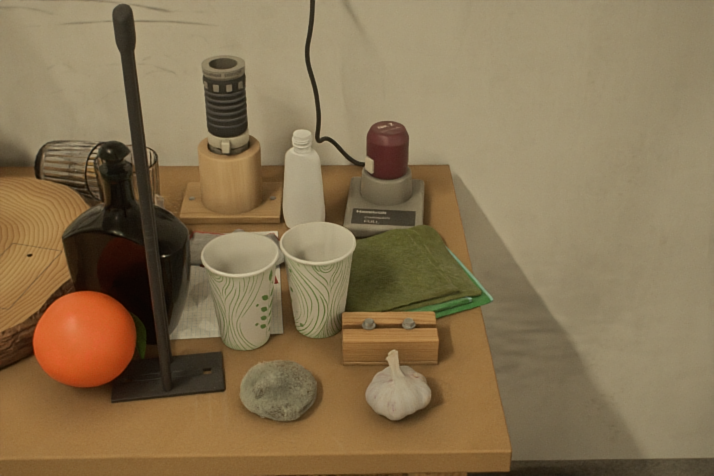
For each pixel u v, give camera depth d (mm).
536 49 1329
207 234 1234
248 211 1264
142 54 1315
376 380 957
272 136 1388
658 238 1505
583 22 1310
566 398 1680
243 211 1260
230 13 1287
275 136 1388
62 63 1318
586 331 1600
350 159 1372
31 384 999
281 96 1355
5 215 1192
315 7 1287
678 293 1564
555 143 1409
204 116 1368
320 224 1062
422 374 1019
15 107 1351
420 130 1390
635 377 1658
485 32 1313
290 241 1053
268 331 1054
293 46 1315
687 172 1442
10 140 1378
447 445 934
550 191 1452
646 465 1773
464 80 1350
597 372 1650
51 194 1236
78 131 1374
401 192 1258
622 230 1494
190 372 1011
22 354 1025
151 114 1363
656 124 1397
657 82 1361
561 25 1311
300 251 1069
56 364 935
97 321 937
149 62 1321
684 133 1406
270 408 950
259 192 1270
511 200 1459
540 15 1303
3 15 1279
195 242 1218
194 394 989
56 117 1361
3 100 1345
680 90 1369
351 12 1292
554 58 1337
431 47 1322
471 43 1321
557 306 1570
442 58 1332
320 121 1282
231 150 1224
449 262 1175
